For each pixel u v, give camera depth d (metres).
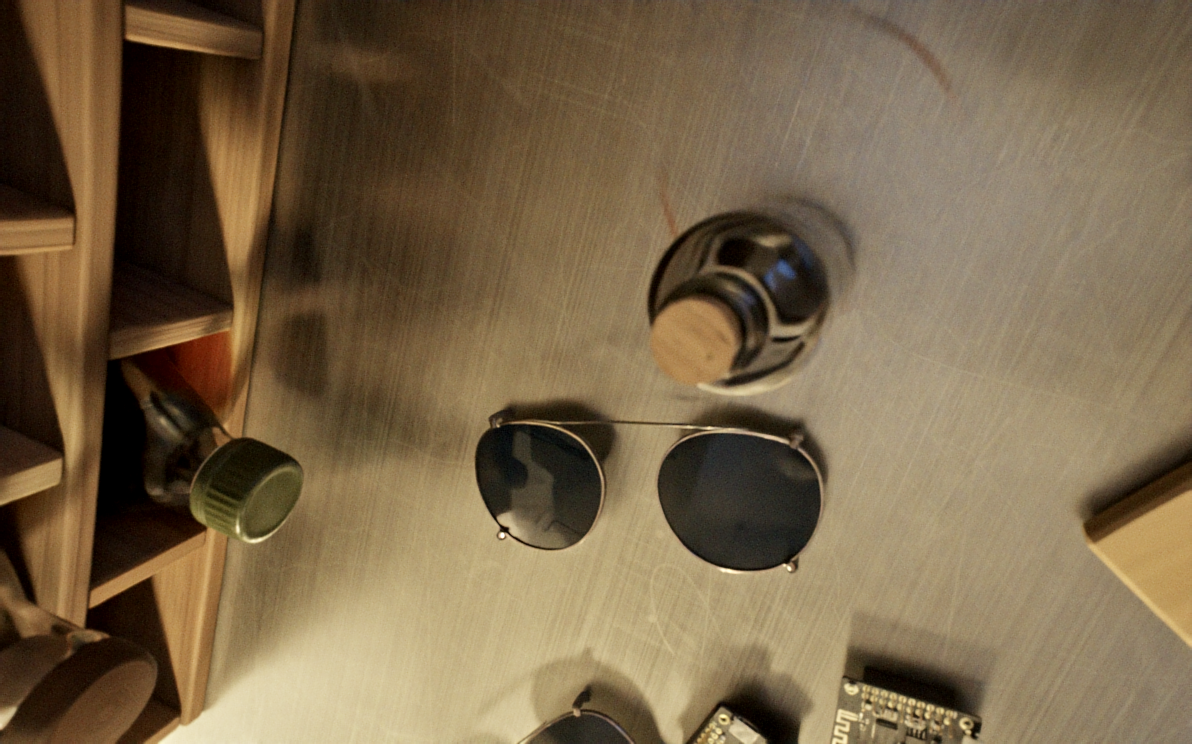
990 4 0.203
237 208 0.285
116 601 0.358
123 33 0.222
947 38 0.207
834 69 0.218
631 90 0.238
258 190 0.282
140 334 0.261
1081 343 0.213
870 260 0.226
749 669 0.270
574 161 0.249
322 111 0.275
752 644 0.267
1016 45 0.203
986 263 0.216
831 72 0.218
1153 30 0.194
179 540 0.316
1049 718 0.240
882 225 0.223
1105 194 0.204
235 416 0.314
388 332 0.288
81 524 0.266
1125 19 0.195
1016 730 0.244
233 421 0.314
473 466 0.289
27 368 0.251
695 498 0.247
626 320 0.255
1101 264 0.208
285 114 0.281
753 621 0.265
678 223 0.242
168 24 0.232
